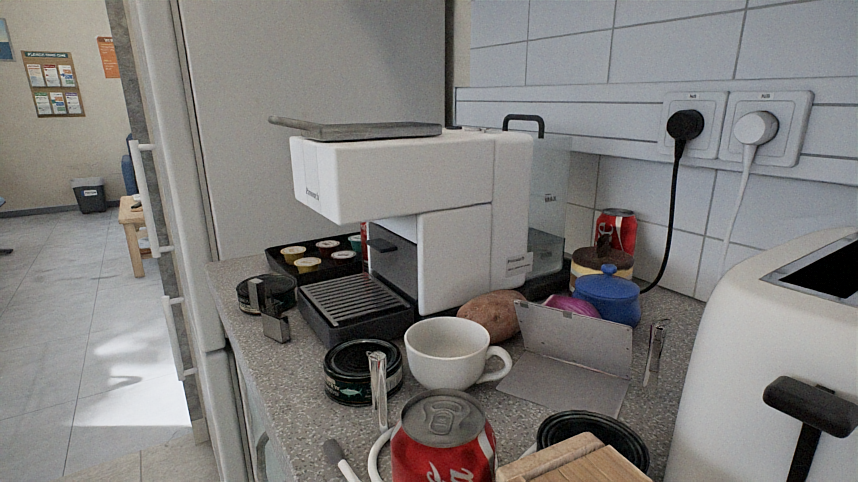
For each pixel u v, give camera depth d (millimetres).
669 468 318
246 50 874
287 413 452
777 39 559
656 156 658
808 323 234
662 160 651
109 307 2775
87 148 5080
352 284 646
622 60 738
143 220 3139
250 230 963
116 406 1885
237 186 927
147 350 2302
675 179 612
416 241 560
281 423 438
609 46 753
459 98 1031
